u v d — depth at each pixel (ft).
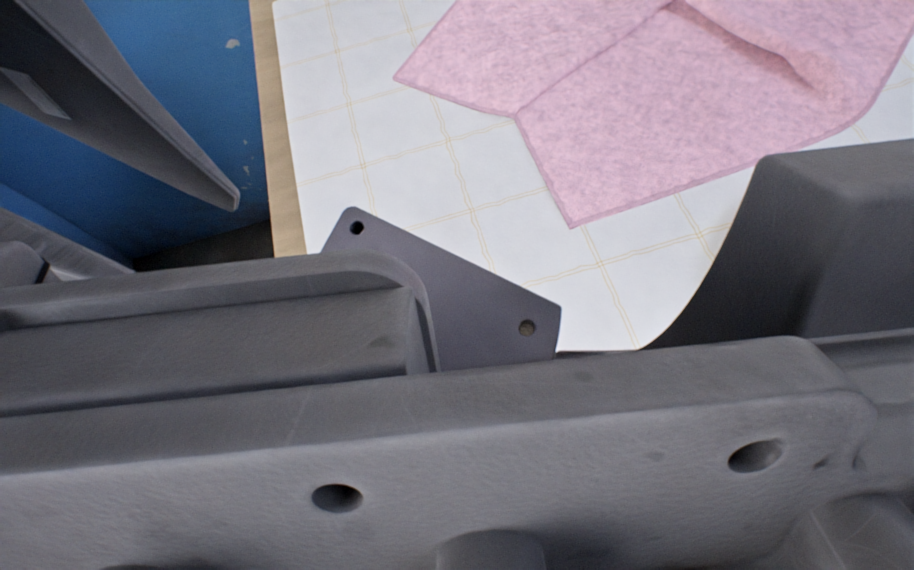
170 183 0.453
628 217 1.065
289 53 1.439
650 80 1.215
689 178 1.080
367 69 1.368
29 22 0.301
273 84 1.393
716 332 0.177
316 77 1.380
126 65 0.348
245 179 3.955
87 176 3.496
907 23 1.194
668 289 0.983
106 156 3.384
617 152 1.134
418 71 1.329
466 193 1.145
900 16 1.207
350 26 1.458
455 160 1.191
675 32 1.276
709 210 1.048
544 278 1.026
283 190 1.220
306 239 1.143
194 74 3.007
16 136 3.062
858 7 1.236
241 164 3.794
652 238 1.036
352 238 0.473
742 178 1.072
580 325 0.973
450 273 0.452
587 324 0.972
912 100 1.106
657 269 1.004
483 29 1.370
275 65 1.427
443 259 0.456
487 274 0.447
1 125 2.969
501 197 1.128
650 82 1.213
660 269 1.004
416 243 0.463
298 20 1.500
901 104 1.105
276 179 1.238
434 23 1.418
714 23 1.273
